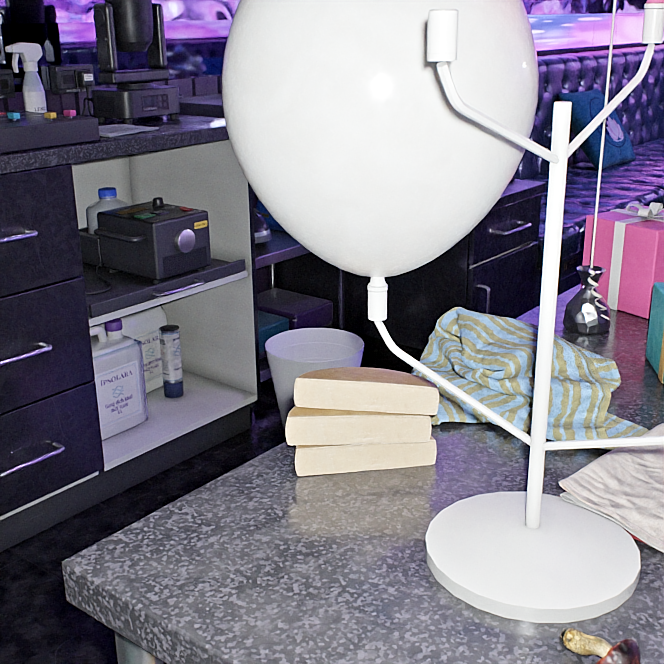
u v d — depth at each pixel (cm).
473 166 62.4
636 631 64.1
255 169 65.8
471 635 63.9
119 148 199.7
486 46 59.9
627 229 128.5
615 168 443.7
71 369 203.0
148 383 259.4
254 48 61.8
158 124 227.3
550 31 460.6
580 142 63.8
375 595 68.4
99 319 210.7
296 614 66.3
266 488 84.1
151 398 256.7
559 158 61.7
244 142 65.2
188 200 254.6
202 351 268.9
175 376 254.2
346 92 58.6
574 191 387.4
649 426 95.7
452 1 58.7
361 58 58.0
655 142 527.8
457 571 68.8
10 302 187.2
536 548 69.3
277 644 63.2
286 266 325.0
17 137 182.8
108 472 227.1
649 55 70.8
